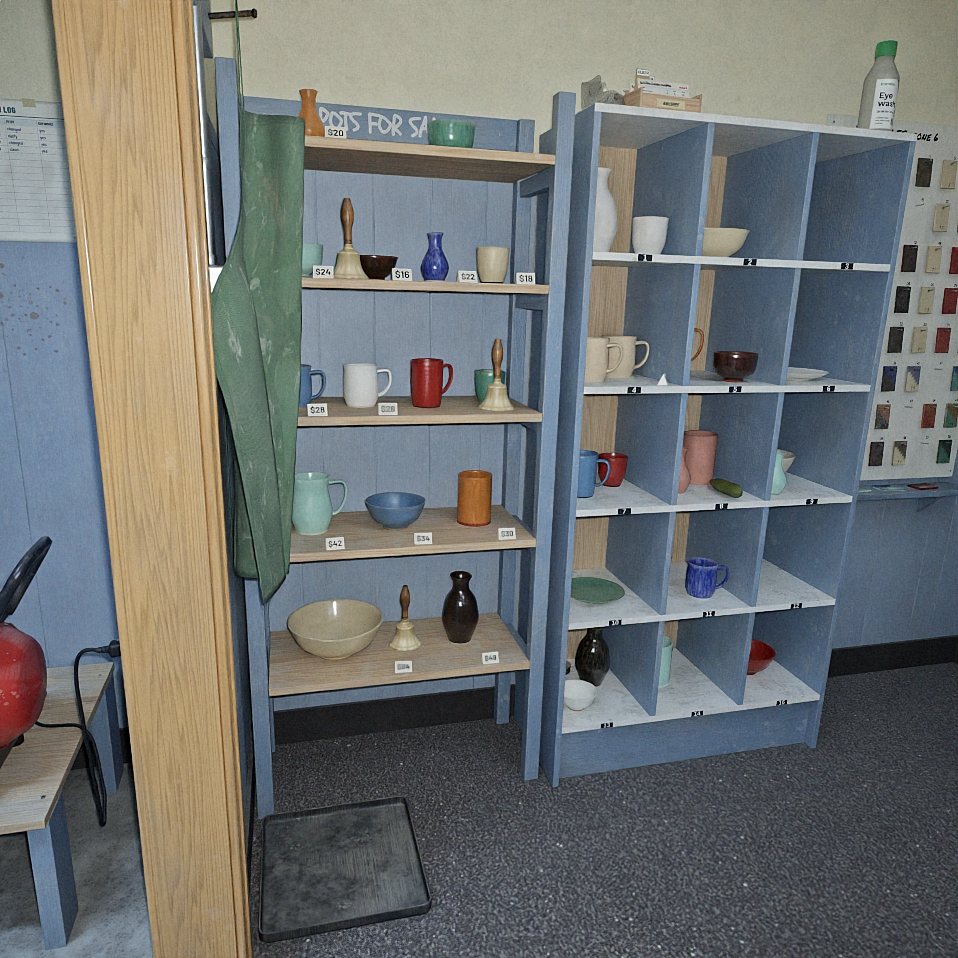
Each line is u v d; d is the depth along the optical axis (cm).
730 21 183.2
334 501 189.1
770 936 145.1
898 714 224.6
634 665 196.8
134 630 109.6
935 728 217.8
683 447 185.6
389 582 198.6
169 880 121.6
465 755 199.0
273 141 118.9
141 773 116.3
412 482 193.0
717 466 200.5
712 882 158.1
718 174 191.4
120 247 96.4
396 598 200.3
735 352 182.8
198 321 101.6
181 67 93.5
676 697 198.6
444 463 193.9
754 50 186.6
